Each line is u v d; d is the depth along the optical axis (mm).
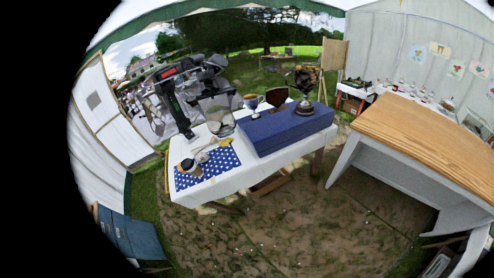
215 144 577
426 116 561
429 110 630
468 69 597
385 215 805
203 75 249
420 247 393
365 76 1972
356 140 521
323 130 684
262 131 498
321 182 1142
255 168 503
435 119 543
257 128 512
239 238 631
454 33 463
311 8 1122
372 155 888
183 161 359
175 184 356
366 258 476
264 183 1044
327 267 447
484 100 556
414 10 638
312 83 467
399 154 411
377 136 427
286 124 536
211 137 585
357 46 1730
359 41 1639
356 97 2355
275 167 589
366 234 681
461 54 574
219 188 435
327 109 640
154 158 1033
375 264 399
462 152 325
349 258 505
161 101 2227
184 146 545
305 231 748
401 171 761
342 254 547
